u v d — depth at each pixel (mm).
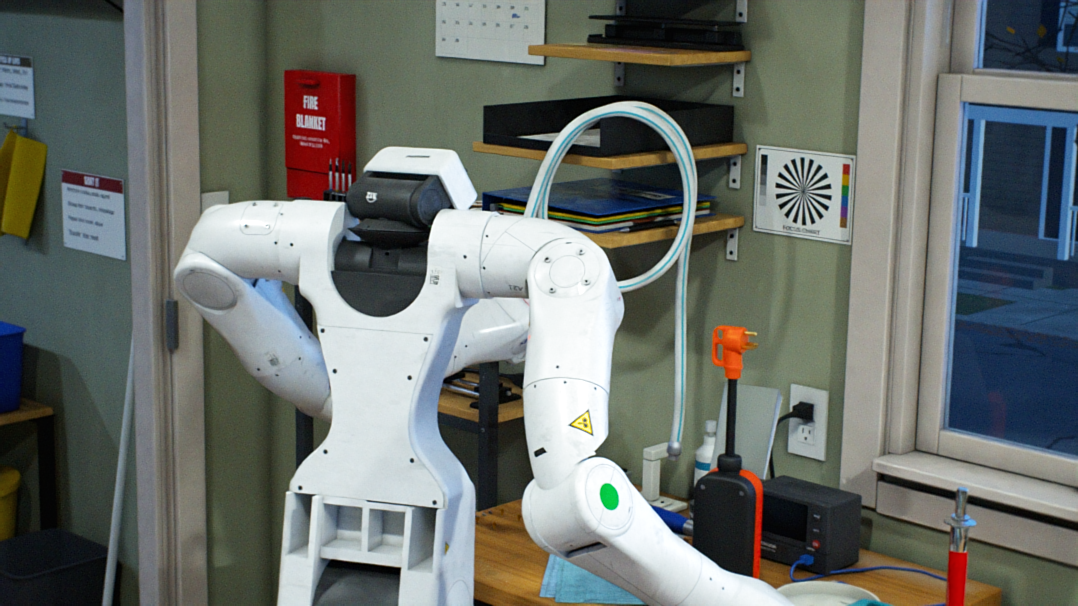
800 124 2884
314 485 2136
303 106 3655
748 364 3019
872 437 2849
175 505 3787
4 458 4754
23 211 4450
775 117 2915
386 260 2126
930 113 2754
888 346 2819
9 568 4445
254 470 3932
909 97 2742
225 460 3870
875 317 2815
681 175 2783
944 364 2813
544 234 2054
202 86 3684
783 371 2971
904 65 2733
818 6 2832
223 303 2217
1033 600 2709
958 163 2754
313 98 3630
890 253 2784
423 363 2092
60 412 4535
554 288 2006
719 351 3058
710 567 1998
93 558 4312
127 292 4260
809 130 2874
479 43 3345
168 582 3830
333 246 2128
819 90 2851
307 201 2158
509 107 2932
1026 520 2681
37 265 4518
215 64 3700
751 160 2960
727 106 2949
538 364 1955
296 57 3722
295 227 2125
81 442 4485
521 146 2845
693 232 2890
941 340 2804
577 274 2012
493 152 2892
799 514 2769
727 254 3014
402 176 2146
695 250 3065
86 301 4386
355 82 3604
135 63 3666
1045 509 2619
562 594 2653
